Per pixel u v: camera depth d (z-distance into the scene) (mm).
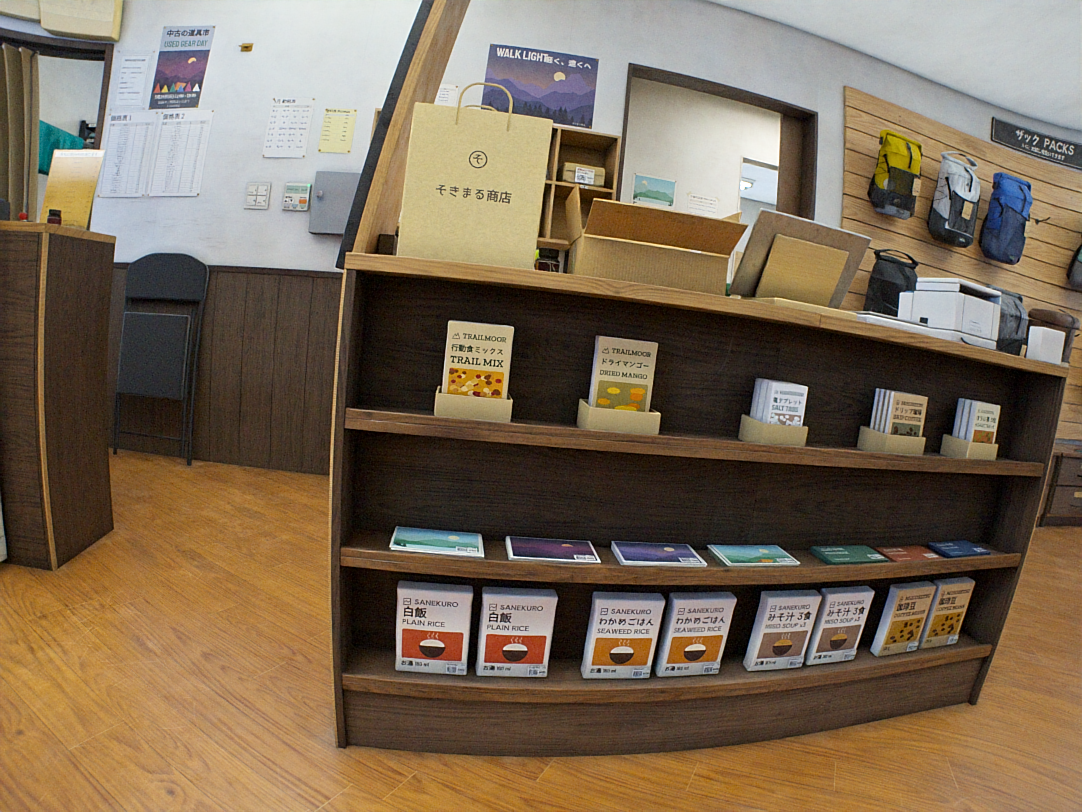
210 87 2334
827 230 976
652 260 939
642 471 1085
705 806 899
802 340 1084
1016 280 2956
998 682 1259
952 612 1162
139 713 906
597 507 1085
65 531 1379
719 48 2580
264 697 1069
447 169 899
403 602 994
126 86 2266
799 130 2819
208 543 1745
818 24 2497
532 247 944
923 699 1148
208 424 2572
